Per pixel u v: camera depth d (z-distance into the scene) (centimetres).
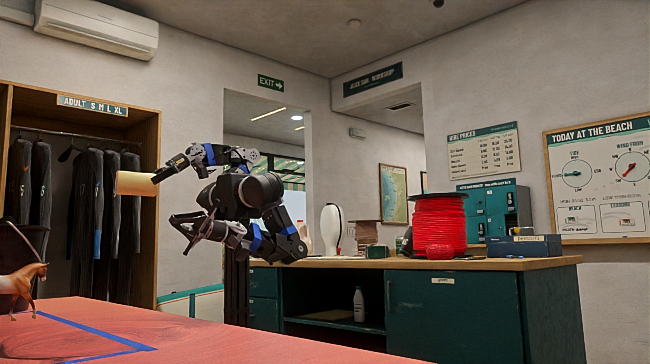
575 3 338.4
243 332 97.4
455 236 203.4
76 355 79.5
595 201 316.0
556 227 332.7
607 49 320.6
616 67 315.7
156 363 72.2
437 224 202.9
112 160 287.1
